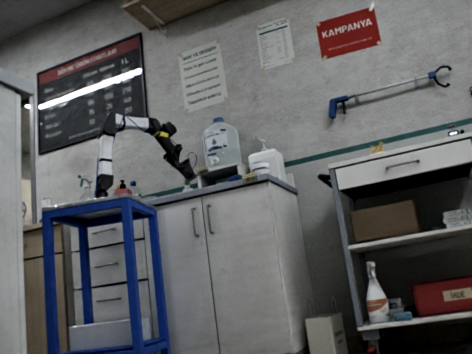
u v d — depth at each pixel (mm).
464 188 2287
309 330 2071
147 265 2323
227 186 2220
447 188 2318
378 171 1985
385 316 1925
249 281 2106
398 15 2576
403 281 2319
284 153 2689
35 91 3565
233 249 2163
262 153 2541
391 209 2019
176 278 2248
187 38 3098
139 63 3205
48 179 3347
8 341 891
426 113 2424
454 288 1860
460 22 2438
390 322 1885
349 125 2572
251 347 2046
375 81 2560
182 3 2986
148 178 3014
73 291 2576
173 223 2309
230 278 2143
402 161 1954
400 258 2345
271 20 2879
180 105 3021
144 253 2342
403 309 2028
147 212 2188
